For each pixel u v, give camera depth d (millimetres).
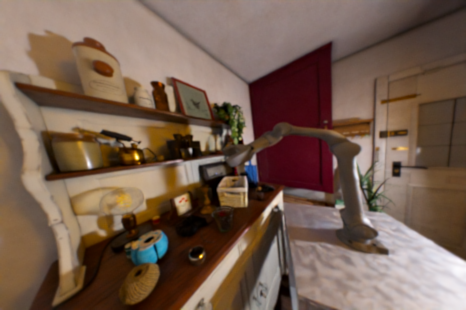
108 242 395
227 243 358
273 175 1334
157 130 560
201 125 733
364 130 1004
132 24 520
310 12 642
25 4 332
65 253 284
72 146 301
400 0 618
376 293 263
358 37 824
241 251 424
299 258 356
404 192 936
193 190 698
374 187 961
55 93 274
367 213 544
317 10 635
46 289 267
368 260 335
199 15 616
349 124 1034
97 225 402
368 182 892
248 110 1315
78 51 317
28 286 326
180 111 645
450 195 812
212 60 897
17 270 315
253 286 482
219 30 702
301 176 1142
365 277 295
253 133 1397
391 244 379
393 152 936
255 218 479
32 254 332
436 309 232
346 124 1023
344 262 334
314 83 950
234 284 384
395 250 358
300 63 978
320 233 447
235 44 805
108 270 301
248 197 673
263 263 582
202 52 823
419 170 873
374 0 609
